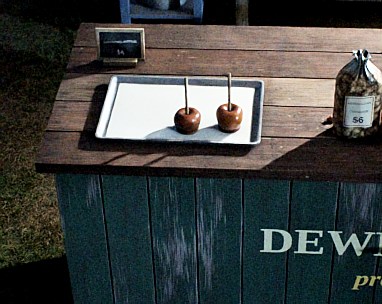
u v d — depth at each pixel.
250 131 2.582
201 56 2.879
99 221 2.687
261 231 2.662
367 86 2.437
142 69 2.834
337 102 2.493
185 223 2.666
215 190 2.584
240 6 4.559
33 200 3.783
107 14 4.861
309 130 2.587
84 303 2.900
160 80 2.768
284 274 2.757
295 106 2.676
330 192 2.556
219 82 2.753
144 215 2.660
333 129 2.562
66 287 3.419
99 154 2.533
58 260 3.533
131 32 2.813
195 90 2.734
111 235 2.717
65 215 2.684
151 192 2.607
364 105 2.470
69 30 4.757
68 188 2.622
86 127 2.624
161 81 2.769
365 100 2.461
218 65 2.839
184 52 2.898
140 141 2.559
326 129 2.588
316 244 2.675
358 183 2.530
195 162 2.497
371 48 2.889
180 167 2.483
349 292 2.781
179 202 2.620
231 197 2.595
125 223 2.684
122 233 2.709
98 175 2.585
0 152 4.029
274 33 2.967
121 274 2.810
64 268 3.493
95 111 2.680
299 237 2.663
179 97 2.710
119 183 2.596
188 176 2.499
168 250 2.735
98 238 2.728
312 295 2.801
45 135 2.602
